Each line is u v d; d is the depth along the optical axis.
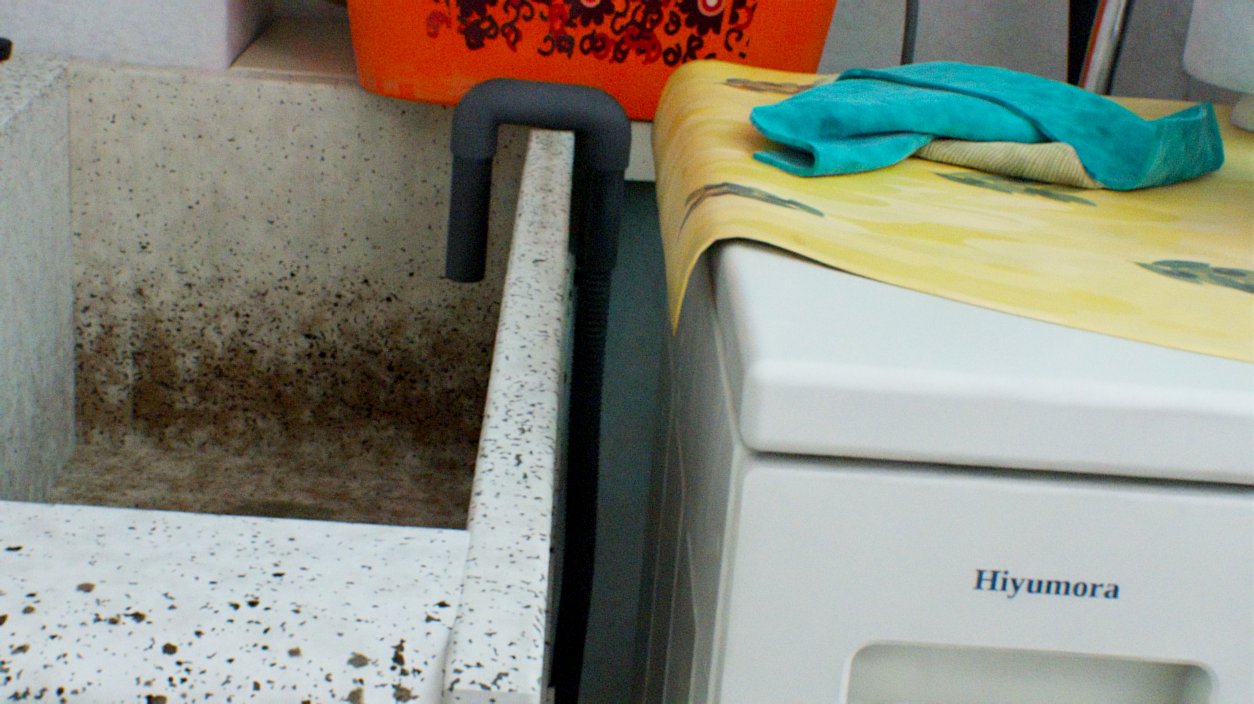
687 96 0.951
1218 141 0.869
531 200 1.004
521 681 0.538
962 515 0.610
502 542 0.613
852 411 0.595
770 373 0.592
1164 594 0.620
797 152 0.837
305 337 1.294
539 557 0.606
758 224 0.724
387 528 0.617
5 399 1.111
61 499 1.236
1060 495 0.608
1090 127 0.859
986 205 0.792
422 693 0.541
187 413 1.312
